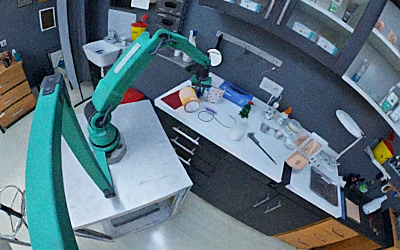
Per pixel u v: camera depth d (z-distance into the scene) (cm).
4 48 79.4
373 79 56.4
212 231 122.2
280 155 81.8
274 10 48.4
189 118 81.1
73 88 185.7
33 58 132.8
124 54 42.8
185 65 100.8
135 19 115.8
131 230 92.8
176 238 110.2
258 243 121.9
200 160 98.0
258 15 52.8
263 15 51.8
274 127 98.5
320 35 63.1
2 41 71.3
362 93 47.2
